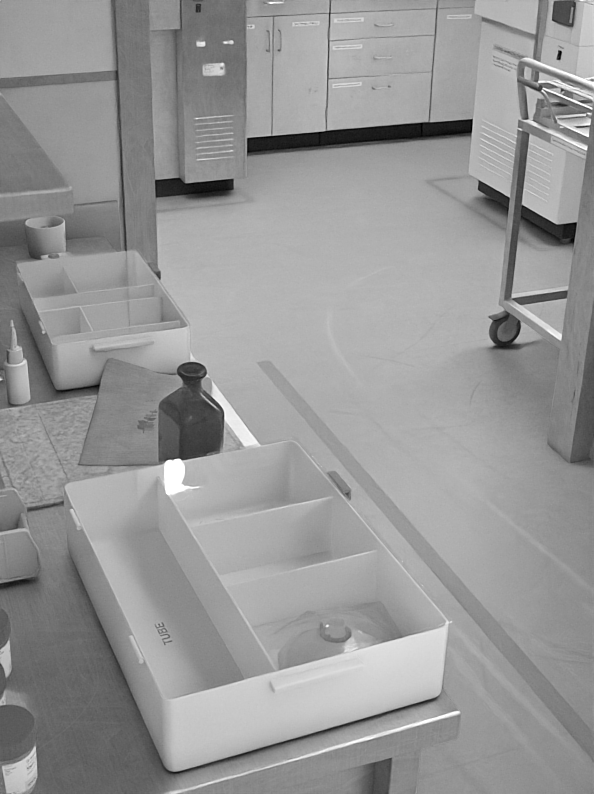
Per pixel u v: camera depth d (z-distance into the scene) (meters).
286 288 4.698
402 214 5.532
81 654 1.354
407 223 5.421
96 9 2.444
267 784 1.218
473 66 6.582
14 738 1.127
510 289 4.152
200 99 5.397
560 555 3.114
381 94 6.445
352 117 6.441
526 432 3.701
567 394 3.488
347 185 5.908
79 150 2.562
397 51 6.367
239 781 1.200
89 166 2.587
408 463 3.517
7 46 2.409
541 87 3.613
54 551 1.532
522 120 3.870
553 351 4.234
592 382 3.428
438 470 3.485
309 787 1.338
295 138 6.457
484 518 3.263
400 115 6.546
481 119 5.554
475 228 5.382
